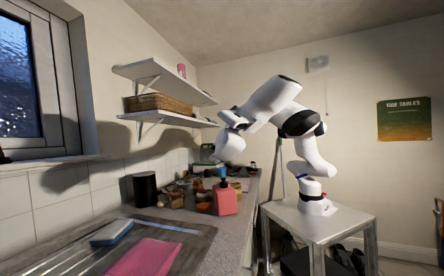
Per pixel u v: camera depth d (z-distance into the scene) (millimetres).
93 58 625
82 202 552
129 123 767
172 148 1093
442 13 954
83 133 648
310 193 792
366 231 762
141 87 856
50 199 473
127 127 755
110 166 656
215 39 1114
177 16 894
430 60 985
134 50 826
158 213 591
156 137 945
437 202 1016
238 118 312
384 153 1091
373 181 1122
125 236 459
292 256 933
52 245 425
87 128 637
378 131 1093
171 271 328
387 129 1076
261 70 1332
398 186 1077
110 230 450
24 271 345
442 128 987
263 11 886
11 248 397
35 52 544
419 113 1017
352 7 885
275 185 1355
